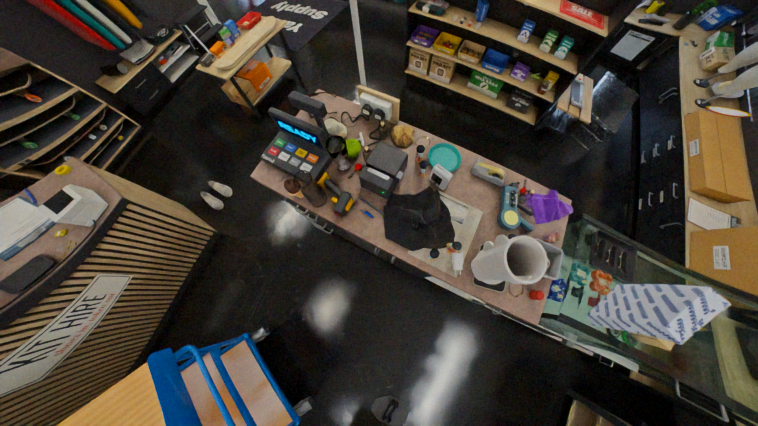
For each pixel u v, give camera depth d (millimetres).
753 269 1044
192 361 1037
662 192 1629
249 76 2038
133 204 1109
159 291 1460
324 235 1873
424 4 1647
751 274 1041
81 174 1076
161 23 2220
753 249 1071
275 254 1824
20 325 900
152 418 693
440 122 2225
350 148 997
